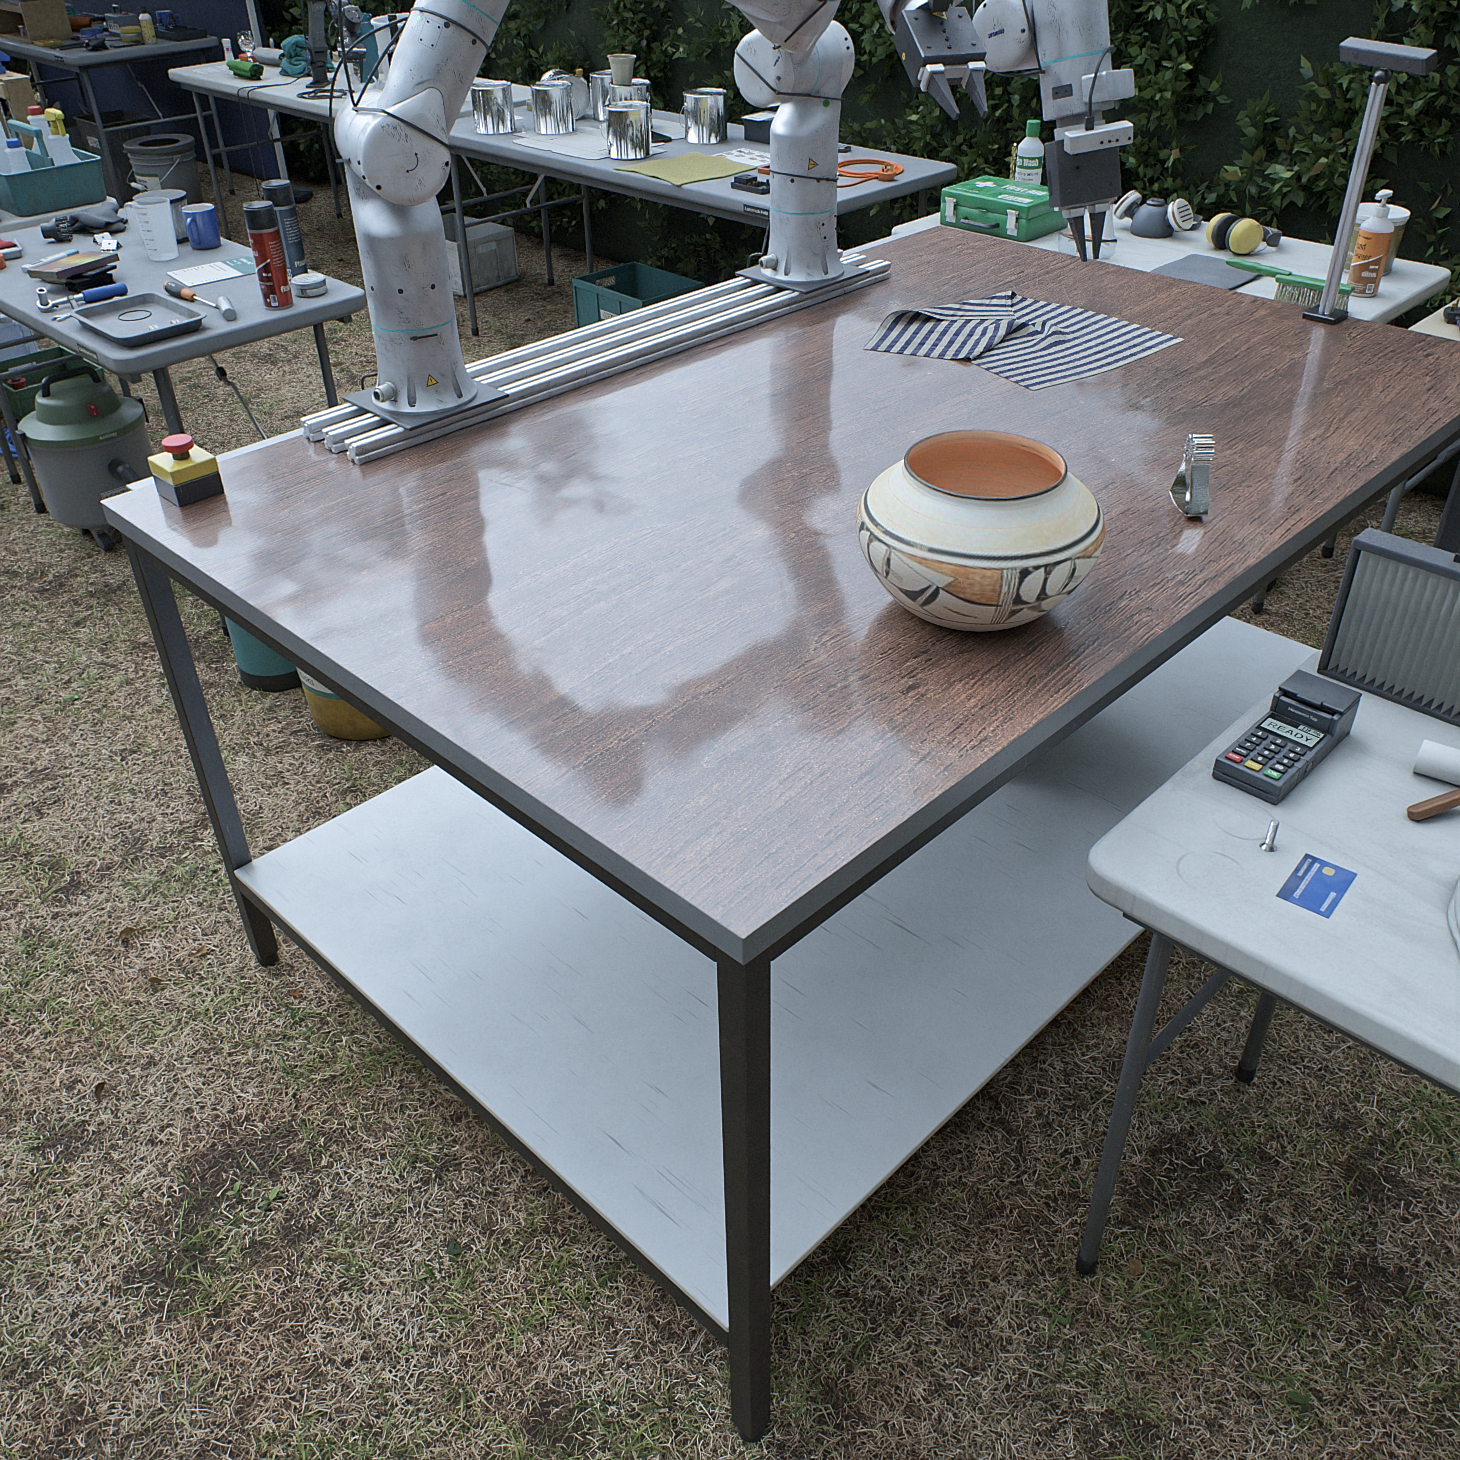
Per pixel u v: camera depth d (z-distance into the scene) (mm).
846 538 1713
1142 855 1415
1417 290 2970
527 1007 1943
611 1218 1652
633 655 1488
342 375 4726
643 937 2058
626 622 1548
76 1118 2071
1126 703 2560
